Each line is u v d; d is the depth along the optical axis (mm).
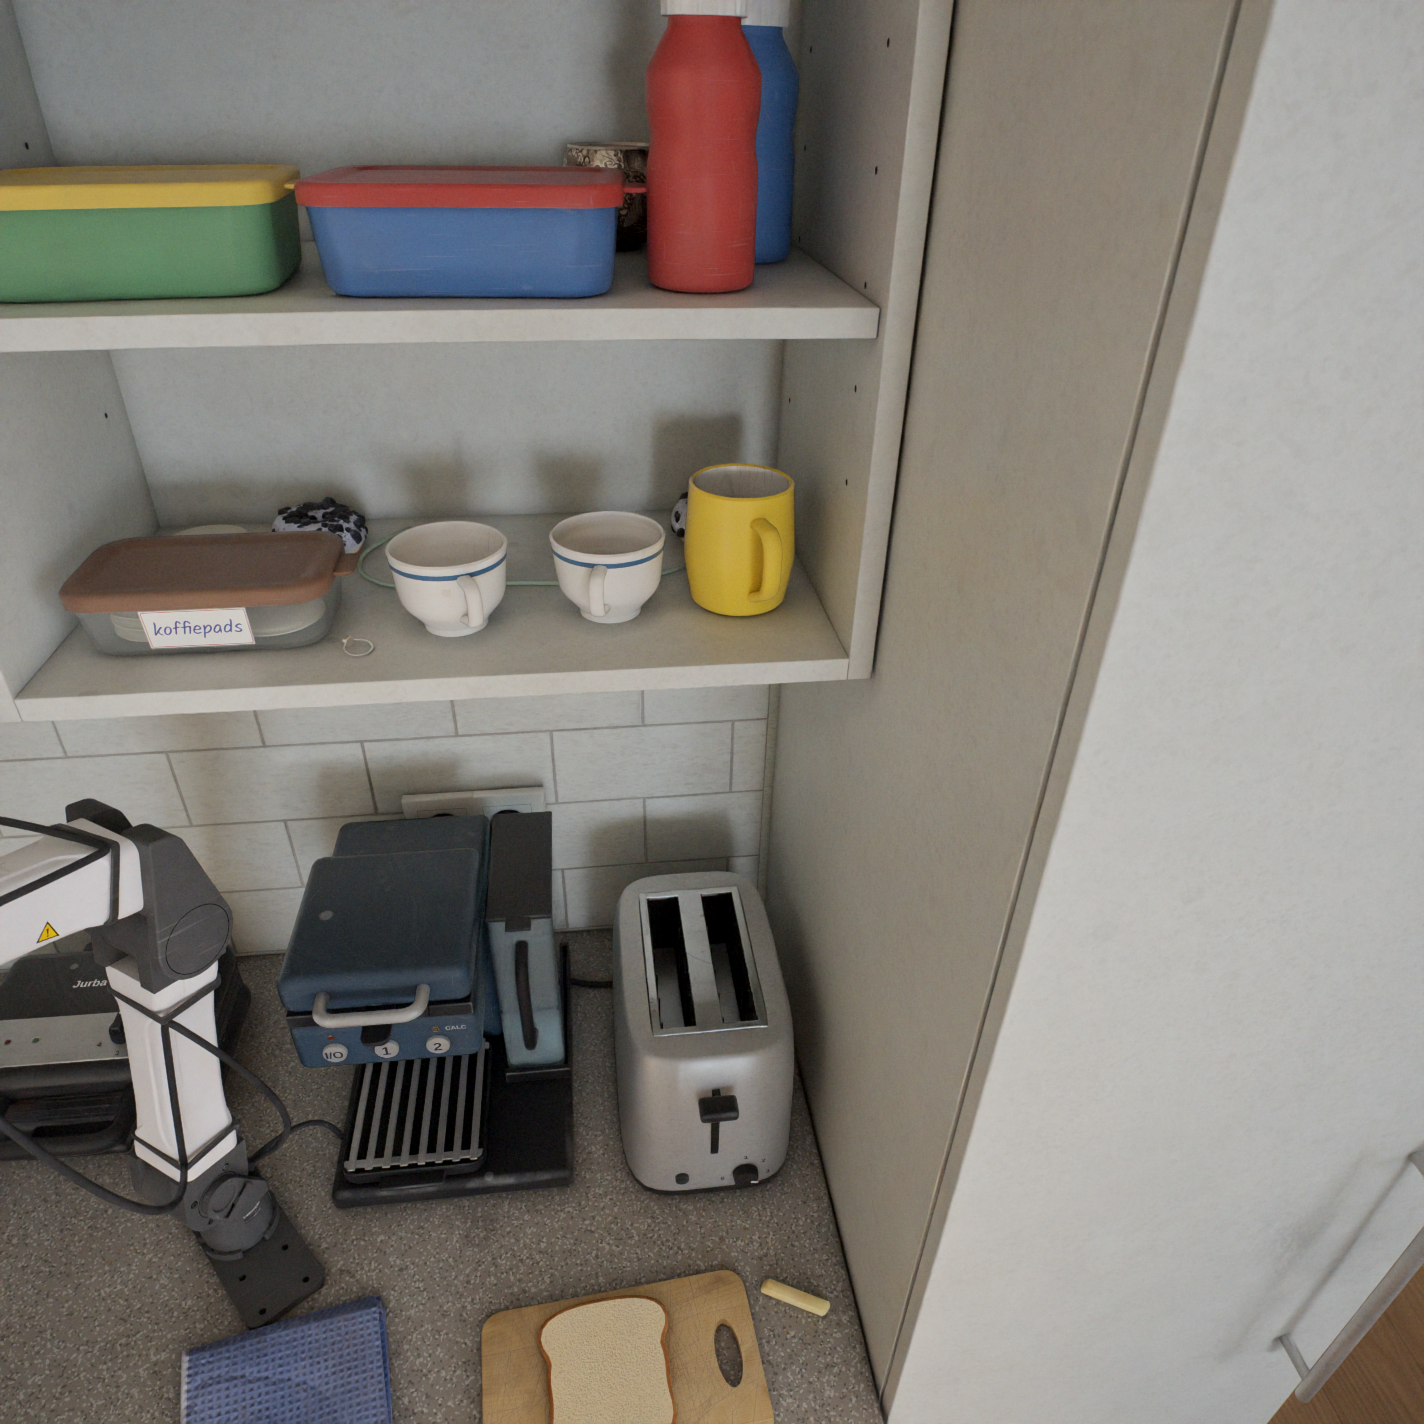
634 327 573
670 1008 989
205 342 547
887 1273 766
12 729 987
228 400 827
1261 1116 608
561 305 570
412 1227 915
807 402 787
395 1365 815
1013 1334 732
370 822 1020
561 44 721
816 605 772
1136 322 357
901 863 677
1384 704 432
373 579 787
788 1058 883
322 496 883
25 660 653
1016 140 443
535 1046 958
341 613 745
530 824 1014
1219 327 329
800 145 760
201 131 720
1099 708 412
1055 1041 536
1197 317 326
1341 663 416
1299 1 278
